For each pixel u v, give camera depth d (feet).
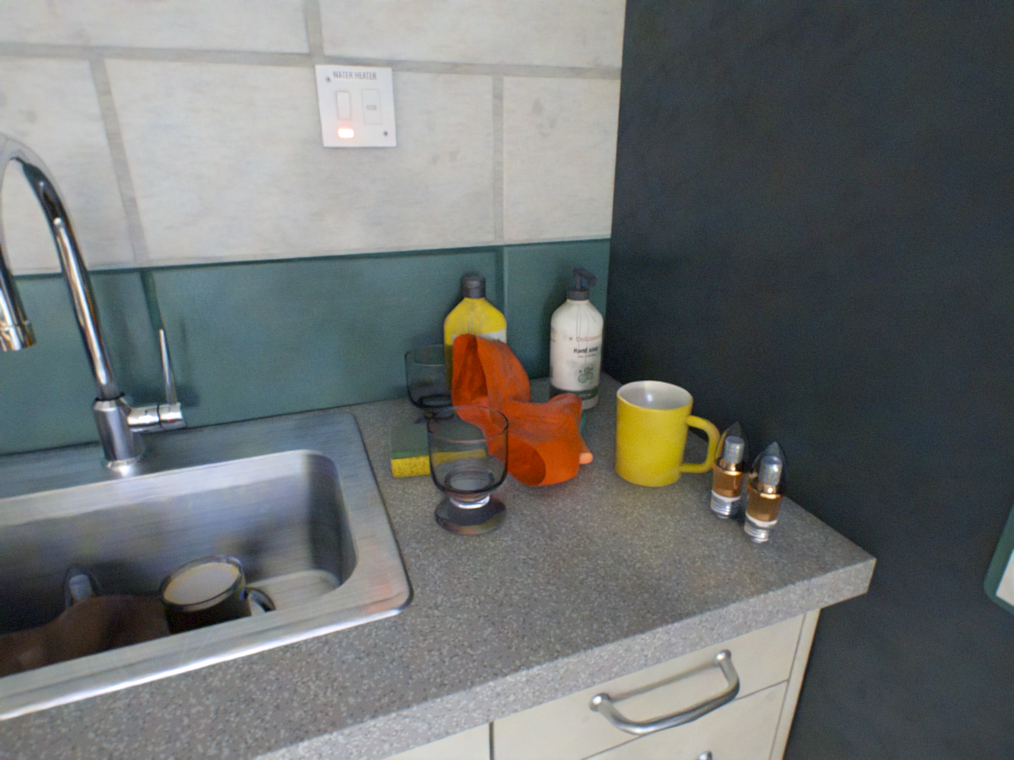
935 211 1.513
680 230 2.477
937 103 1.473
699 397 2.510
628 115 2.713
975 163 1.413
